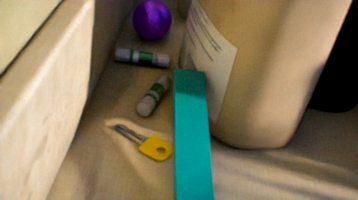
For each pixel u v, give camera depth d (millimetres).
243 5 298
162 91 388
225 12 318
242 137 343
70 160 313
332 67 397
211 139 360
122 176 309
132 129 353
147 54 430
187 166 289
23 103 198
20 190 218
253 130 339
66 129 298
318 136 390
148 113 365
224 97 336
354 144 390
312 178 343
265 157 353
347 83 405
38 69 220
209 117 356
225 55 324
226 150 352
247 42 304
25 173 221
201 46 361
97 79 385
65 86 270
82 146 327
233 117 337
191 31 387
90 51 328
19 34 229
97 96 381
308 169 351
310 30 294
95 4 313
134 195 297
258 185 326
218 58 333
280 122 339
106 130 346
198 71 352
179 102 325
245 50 308
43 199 271
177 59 458
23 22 231
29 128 213
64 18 269
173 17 541
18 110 194
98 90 388
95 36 336
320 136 390
